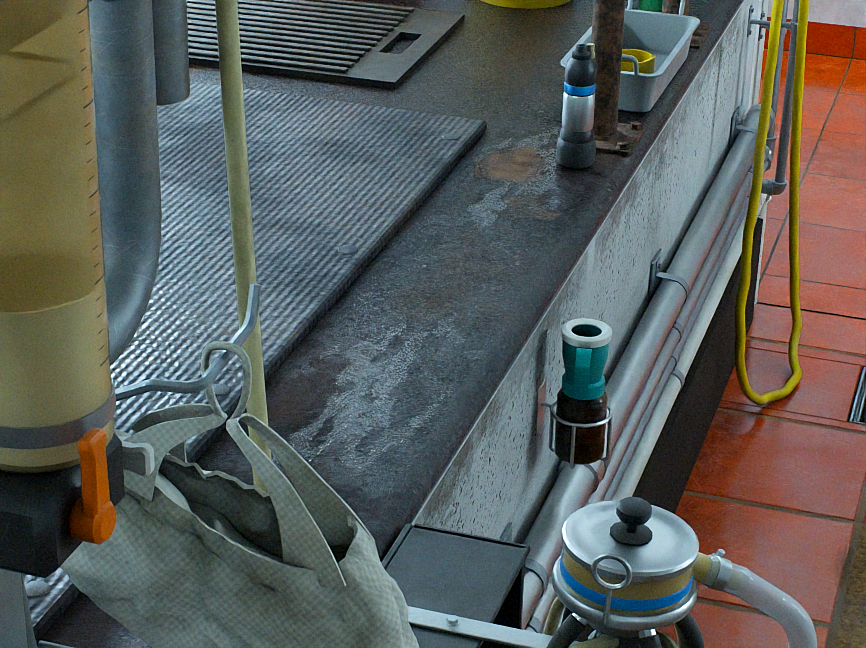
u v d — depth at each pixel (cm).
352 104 294.7
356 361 220.6
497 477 227.4
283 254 243.1
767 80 344.0
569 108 273.3
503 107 300.3
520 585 188.6
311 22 332.4
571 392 239.1
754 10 380.7
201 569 123.9
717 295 348.3
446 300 236.1
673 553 162.9
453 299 236.4
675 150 314.8
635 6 351.6
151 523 123.9
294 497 121.1
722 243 348.3
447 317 231.7
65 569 129.2
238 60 135.0
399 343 225.1
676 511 334.5
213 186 263.3
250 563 122.4
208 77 310.2
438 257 247.7
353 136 282.1
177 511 123.4
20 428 95.6
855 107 527.9
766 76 343.9
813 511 335.5
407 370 219.0
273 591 122.6
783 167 384.9
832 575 317.4
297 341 223.1
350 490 194.8
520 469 238.9
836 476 346.6
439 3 350.6
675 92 310.5
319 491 124.4
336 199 260.0
